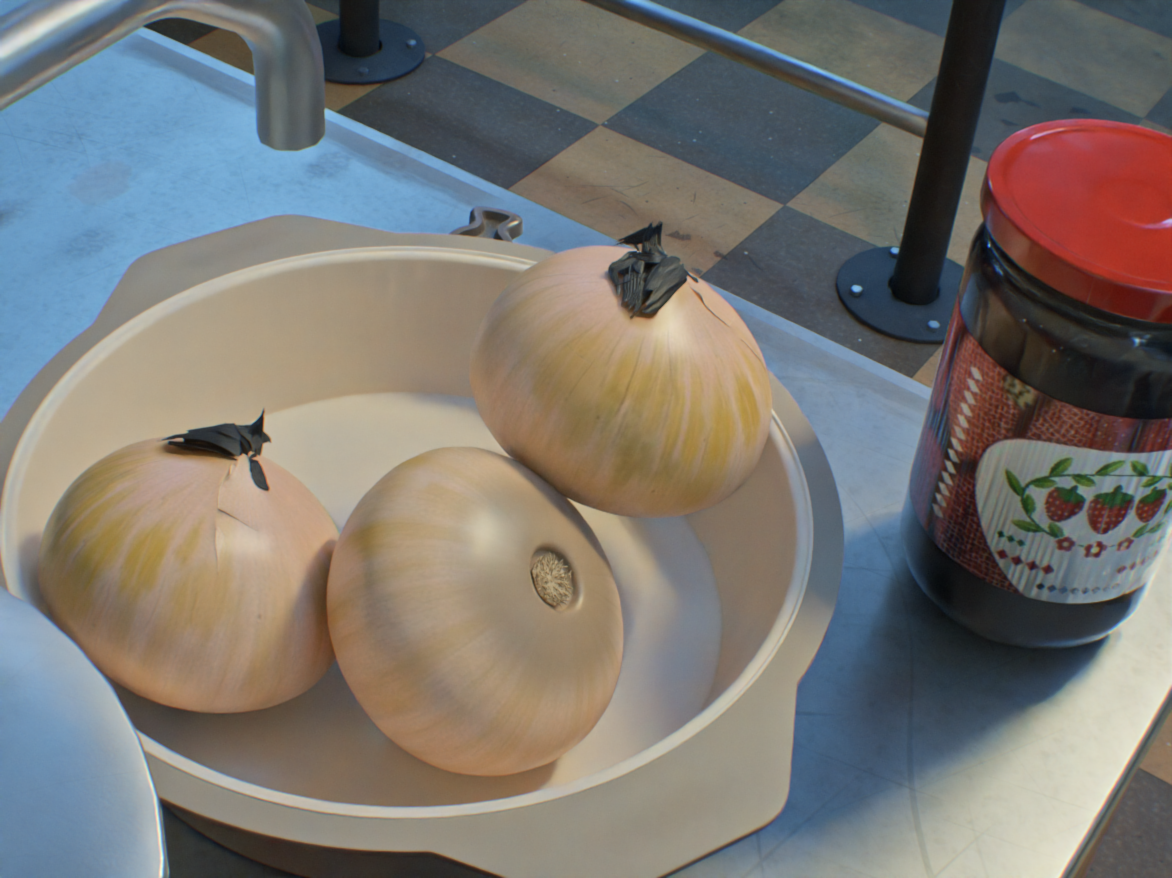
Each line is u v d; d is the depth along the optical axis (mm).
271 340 566
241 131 725
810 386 624
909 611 544
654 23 2203
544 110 2482
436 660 422
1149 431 462
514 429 465
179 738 472
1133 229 452
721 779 419
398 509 435
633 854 402
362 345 579
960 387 490
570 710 442
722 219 2305
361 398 584
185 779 406
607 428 454
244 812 400
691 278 480
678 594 527
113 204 680
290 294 563
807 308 2171
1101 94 2654
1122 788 506
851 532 569
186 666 433
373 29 2529
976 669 527
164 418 546
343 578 435
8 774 240
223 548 437
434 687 422
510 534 439
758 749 427
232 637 435
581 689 445
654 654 508
